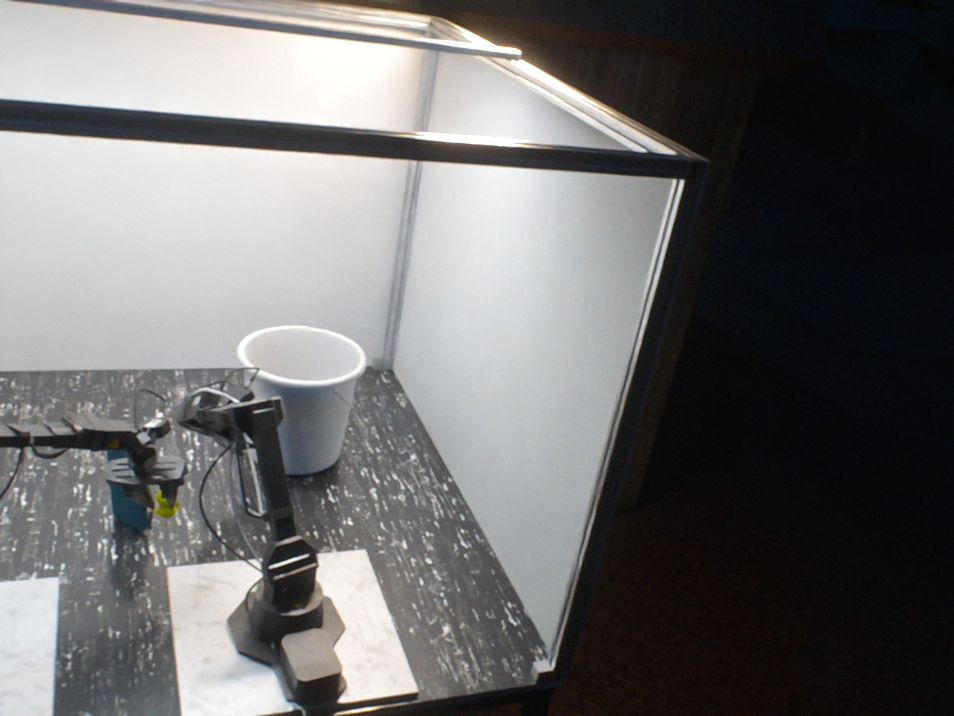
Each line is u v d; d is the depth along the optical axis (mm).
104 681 1588
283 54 2288
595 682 2973
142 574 1835
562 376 1761
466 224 2213
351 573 1920
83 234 2329
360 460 2324
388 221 2589
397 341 2744
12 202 2238
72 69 2147
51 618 1678
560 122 1754
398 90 2426
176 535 1956
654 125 3044
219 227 2436
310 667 1603
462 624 1857
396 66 2395
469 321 2203
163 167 2318
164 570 1855
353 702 1623
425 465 2352
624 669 3047
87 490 2041
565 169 1259
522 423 1932
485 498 2126
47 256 2324
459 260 2259
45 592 1733
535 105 1854
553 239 1788
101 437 1589
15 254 2296
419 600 1899
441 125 2365
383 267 2650
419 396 2560
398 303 2691
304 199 2478
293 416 2118
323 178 2469
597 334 1634
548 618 1831
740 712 2960
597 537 1621
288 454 2173
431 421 2469
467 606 1907
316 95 2361
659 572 3543
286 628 1675
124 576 1822
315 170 2451
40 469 2080
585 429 1680
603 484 1563
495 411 2064
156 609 1757
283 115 2357
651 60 2928
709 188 3246
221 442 2040
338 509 2128
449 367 2335
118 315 2456
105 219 2330
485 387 2116
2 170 2198
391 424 2504
